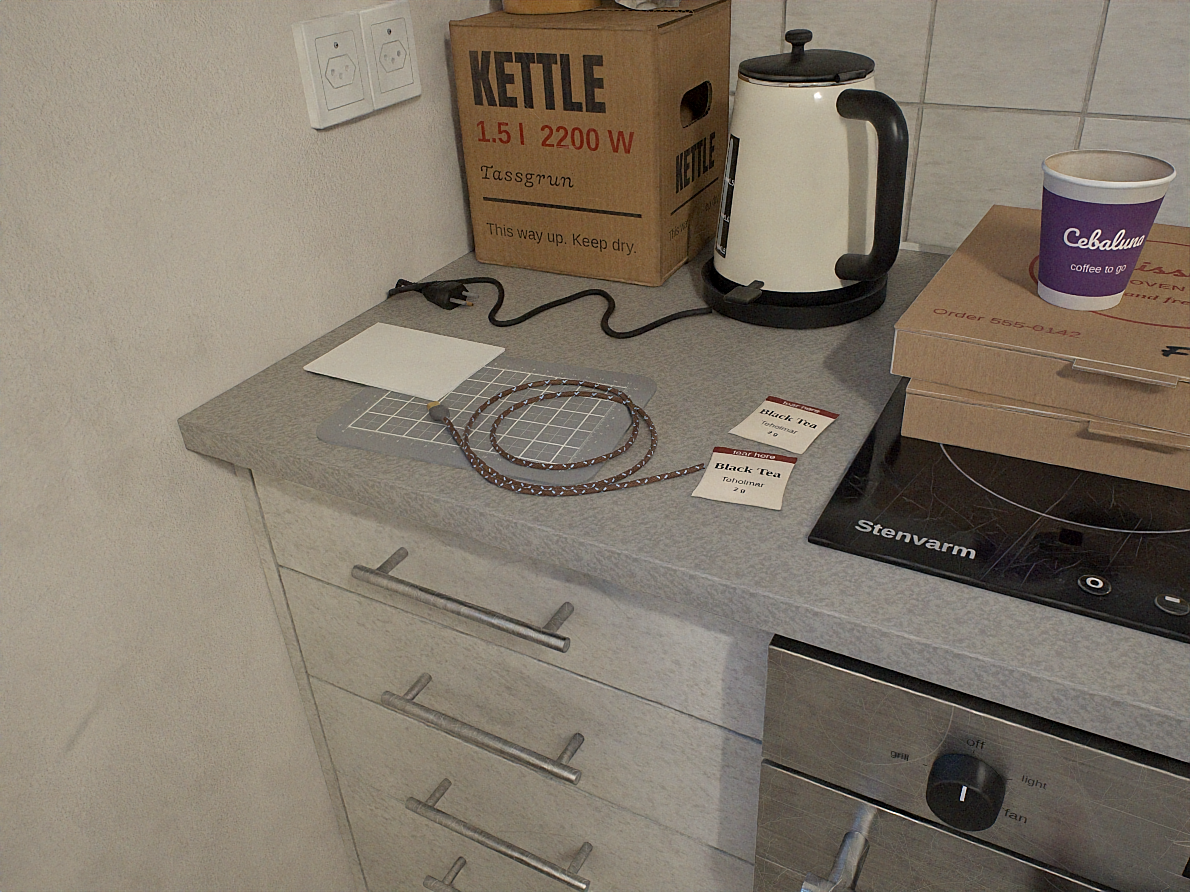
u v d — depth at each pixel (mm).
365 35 888
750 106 845
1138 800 523
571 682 786
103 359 739
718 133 1055
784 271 882
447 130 1039
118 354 750
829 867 675
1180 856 527
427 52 984
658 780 793
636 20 905
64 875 813
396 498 715
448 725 829
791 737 631
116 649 809
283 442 767
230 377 852
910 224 1046
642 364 852
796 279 882
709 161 1049
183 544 847
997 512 632
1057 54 904
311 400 826
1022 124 946
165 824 901
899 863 638
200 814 938
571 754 798
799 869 692
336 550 859
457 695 878
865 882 664
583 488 682
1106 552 591
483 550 759
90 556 767
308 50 833
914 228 1046
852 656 574
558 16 954
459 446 743
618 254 999
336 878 1164
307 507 849
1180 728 491
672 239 1001
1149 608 548
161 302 773
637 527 647
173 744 888
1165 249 791
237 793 978
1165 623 537
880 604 571
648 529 645
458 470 719
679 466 709
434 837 1034
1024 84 929
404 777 1002
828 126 825
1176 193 911
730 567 607
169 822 905
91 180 700
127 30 699
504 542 679
